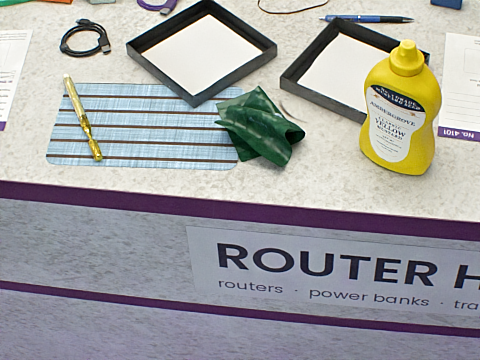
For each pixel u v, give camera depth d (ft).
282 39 4.320
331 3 4.479
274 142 3.866
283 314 4.497
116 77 4.205
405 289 4.185
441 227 3.638
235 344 4.808
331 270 4.152
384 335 4.527
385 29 4.339
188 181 3.784
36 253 4.423
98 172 3.838
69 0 4.548
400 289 4.191
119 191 3.771
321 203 3.679
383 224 3.678
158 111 4.044
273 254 4.121
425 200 3.664
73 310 4.797
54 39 4.404
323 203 3.679
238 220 3.799
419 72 3.388
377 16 4.354
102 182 3.802
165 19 4.454
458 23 4.352
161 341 4.905
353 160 3.817
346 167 3.794
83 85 4.176
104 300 4.654
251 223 3.973
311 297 4.347
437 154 3.818
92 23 4.417
